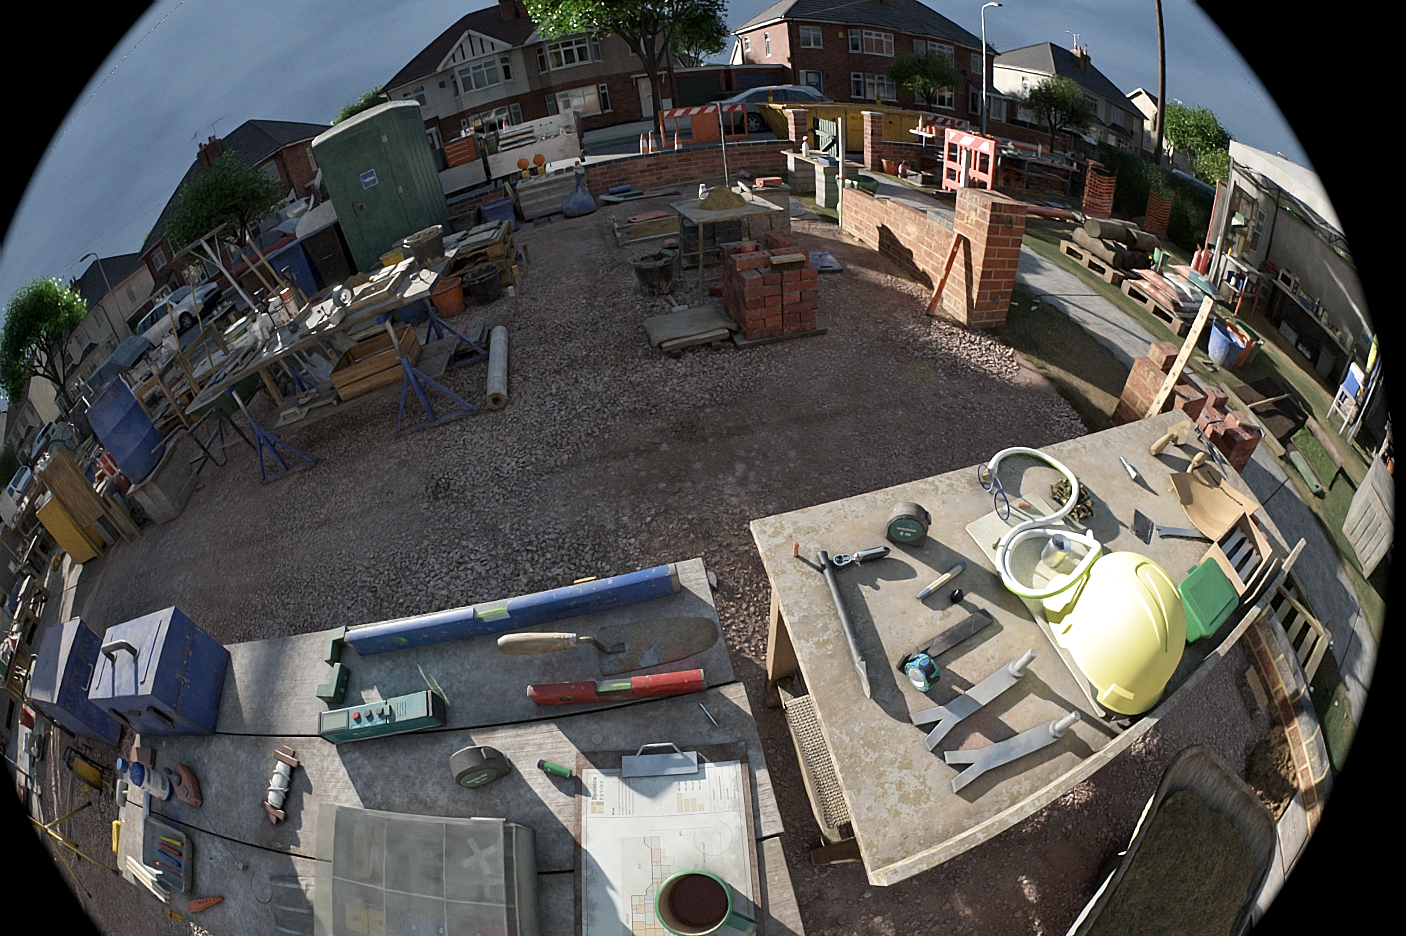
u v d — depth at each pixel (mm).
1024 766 483
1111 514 720
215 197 8804
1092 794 932
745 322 2626
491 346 2958
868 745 558
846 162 4414
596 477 2141
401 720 613
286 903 409
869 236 3708
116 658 531
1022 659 548
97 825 783
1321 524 1067
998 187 5897
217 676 692
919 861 398
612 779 580
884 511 814
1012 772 483
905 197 5044
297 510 2310
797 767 1239
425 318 3800
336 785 576
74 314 9625
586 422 2412
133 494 2213
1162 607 417
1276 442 1547
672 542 1845
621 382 2615
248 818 509
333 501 2304
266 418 3231
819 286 3218
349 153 3907
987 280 2423
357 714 617
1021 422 2057
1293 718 577
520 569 1848
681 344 2685
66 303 8521
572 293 3613
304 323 2252
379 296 2088
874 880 428
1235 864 279
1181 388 1278
